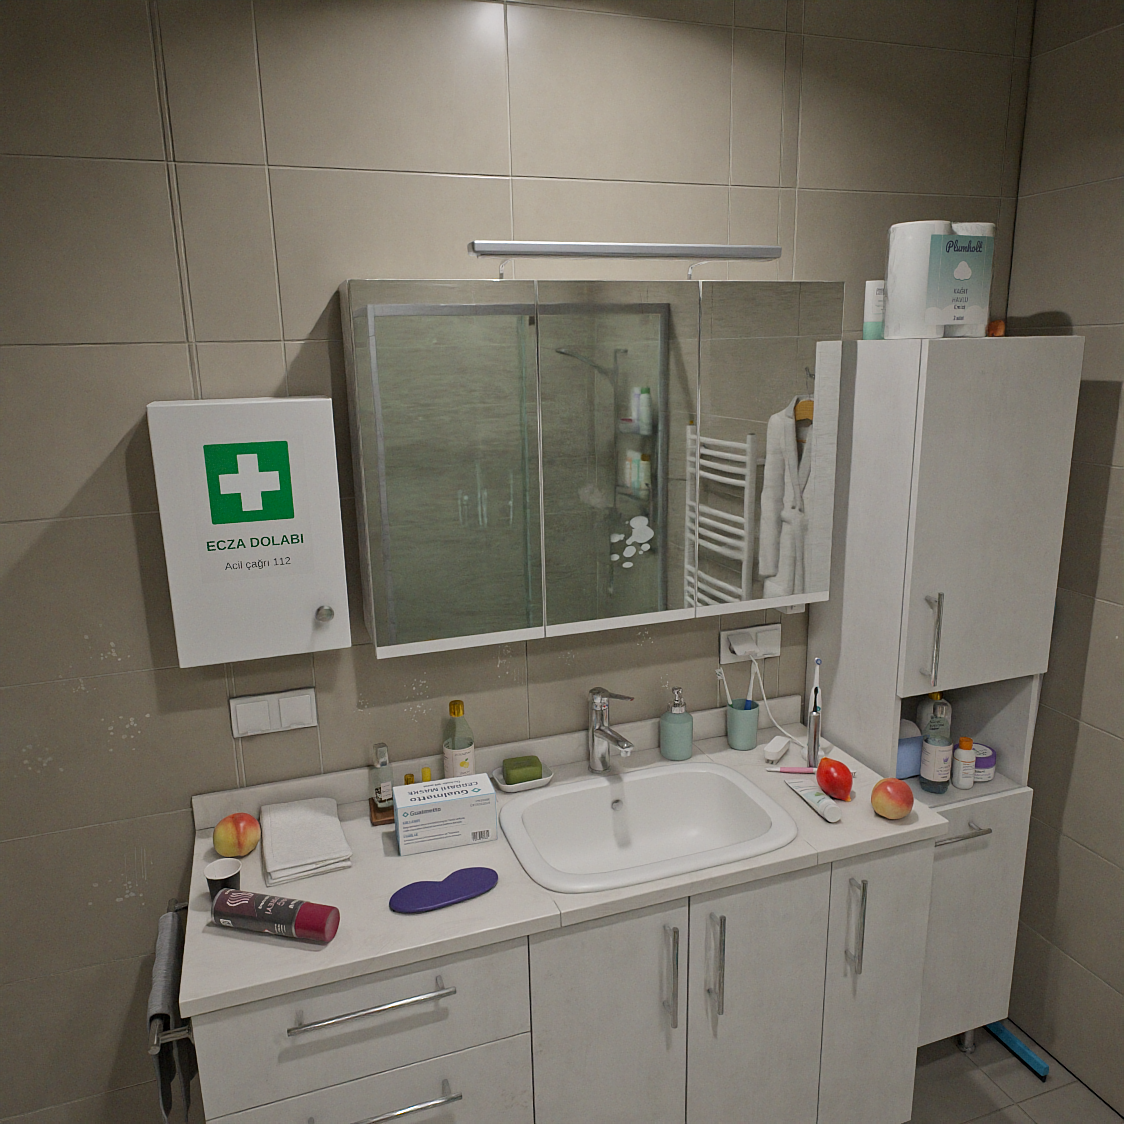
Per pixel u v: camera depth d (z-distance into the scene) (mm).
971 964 2110
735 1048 1698
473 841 1681
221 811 1759
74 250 1489
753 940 1654
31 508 1550
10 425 1513
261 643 1592
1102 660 1996
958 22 1943
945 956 2073
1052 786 2161
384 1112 1467
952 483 1780
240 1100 1376
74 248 1488
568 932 1512
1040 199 2033
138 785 1713
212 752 1746
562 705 1981
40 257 1475
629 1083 1629
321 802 1782
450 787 1696
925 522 1779
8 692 1601
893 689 1879
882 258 2007
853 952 1747
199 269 1557
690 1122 1700
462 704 1807
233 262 1572
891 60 1909
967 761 2027
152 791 1724
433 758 1887
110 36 1442
